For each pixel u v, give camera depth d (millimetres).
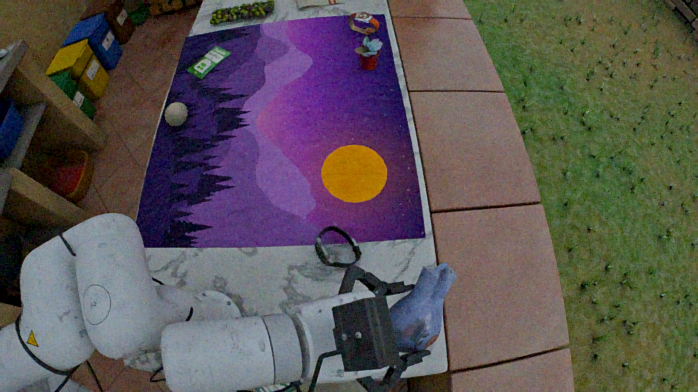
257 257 600
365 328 274
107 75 1840
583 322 1209
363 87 761
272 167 676
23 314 246
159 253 601
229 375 253
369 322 272
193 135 716
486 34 1956
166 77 1837
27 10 1231
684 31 2277
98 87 1752
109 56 1832
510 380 512
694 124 1701
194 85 784
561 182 1499
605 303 1235
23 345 230
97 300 260
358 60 800
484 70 817
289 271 589
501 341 545
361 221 626
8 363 222
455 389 513
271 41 842
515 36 1963
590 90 1775
